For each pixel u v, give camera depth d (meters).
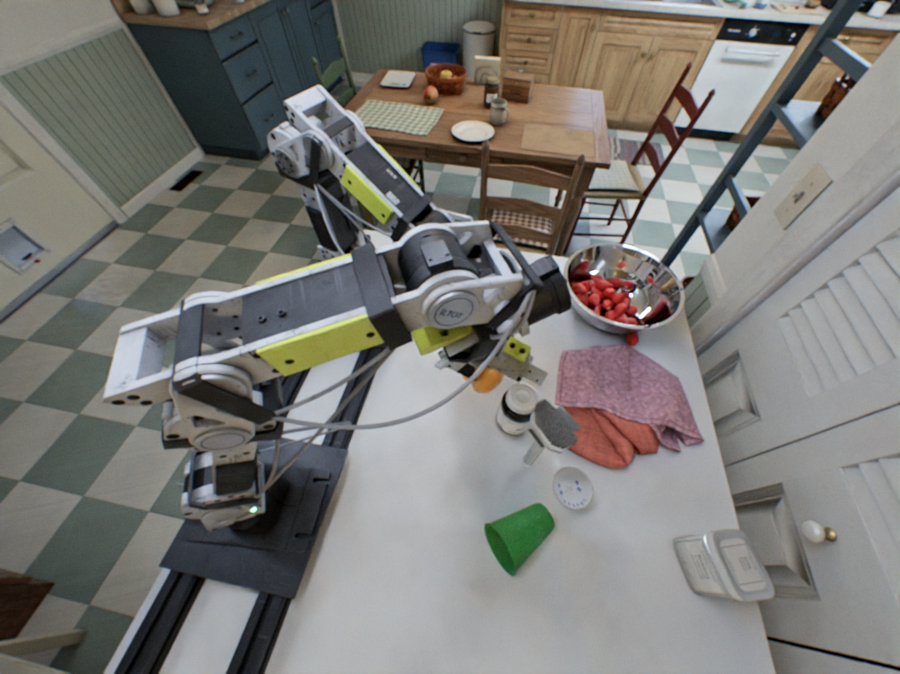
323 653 0.508
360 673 0.497
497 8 3.181
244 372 0.244
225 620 0.527
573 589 0.559
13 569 1.252
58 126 1.978
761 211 0.819
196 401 0.240
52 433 1.538
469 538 0.597
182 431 0.280
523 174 1.257
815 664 0.549
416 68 3.695
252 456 0.360
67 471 1.448
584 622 0.535
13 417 1.576
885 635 0.469
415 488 0.641
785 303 0.723
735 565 0.488
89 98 2.095
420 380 0.771
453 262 0.247
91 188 2.170
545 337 0.846
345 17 3.451
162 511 1.369
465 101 1.882
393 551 0.583
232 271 2.137
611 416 0.698
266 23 2.602
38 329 1.859
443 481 0.649
